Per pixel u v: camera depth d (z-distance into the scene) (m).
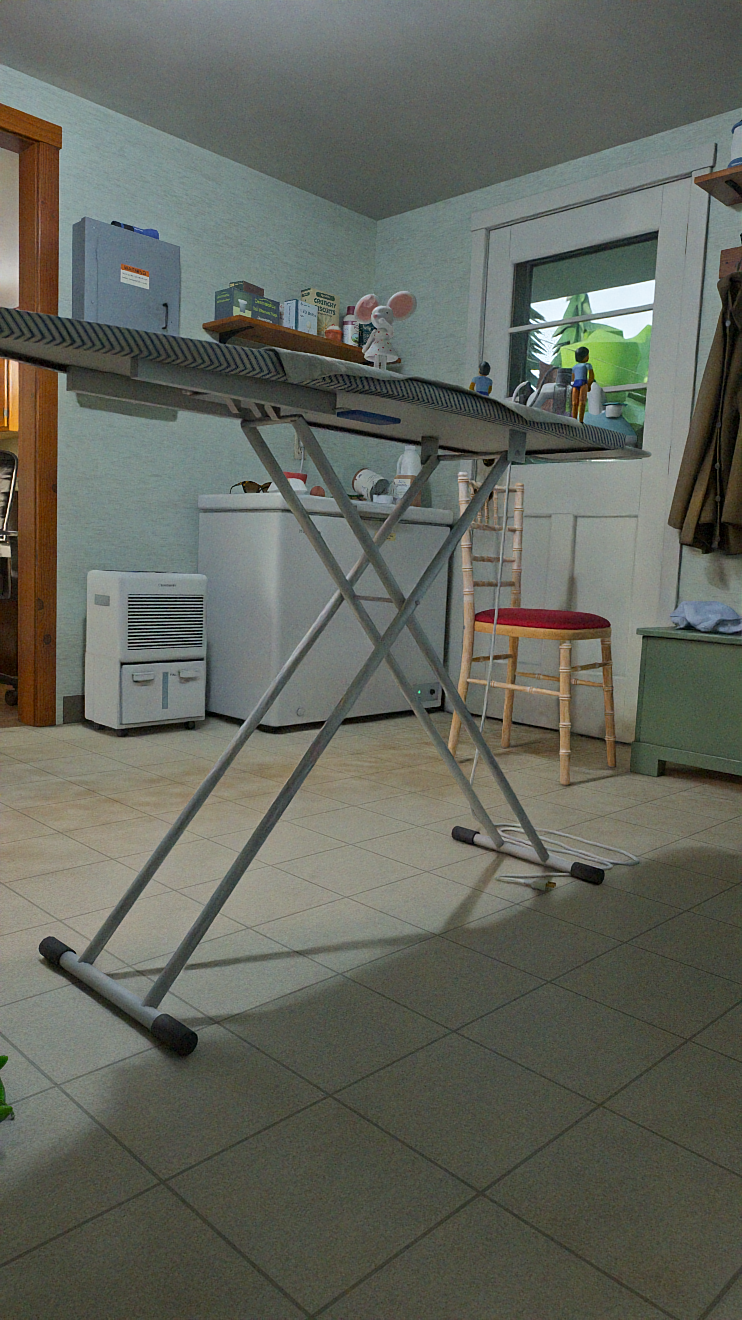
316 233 3.867
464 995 1.367
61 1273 0.811
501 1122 1.060
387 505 3.530
